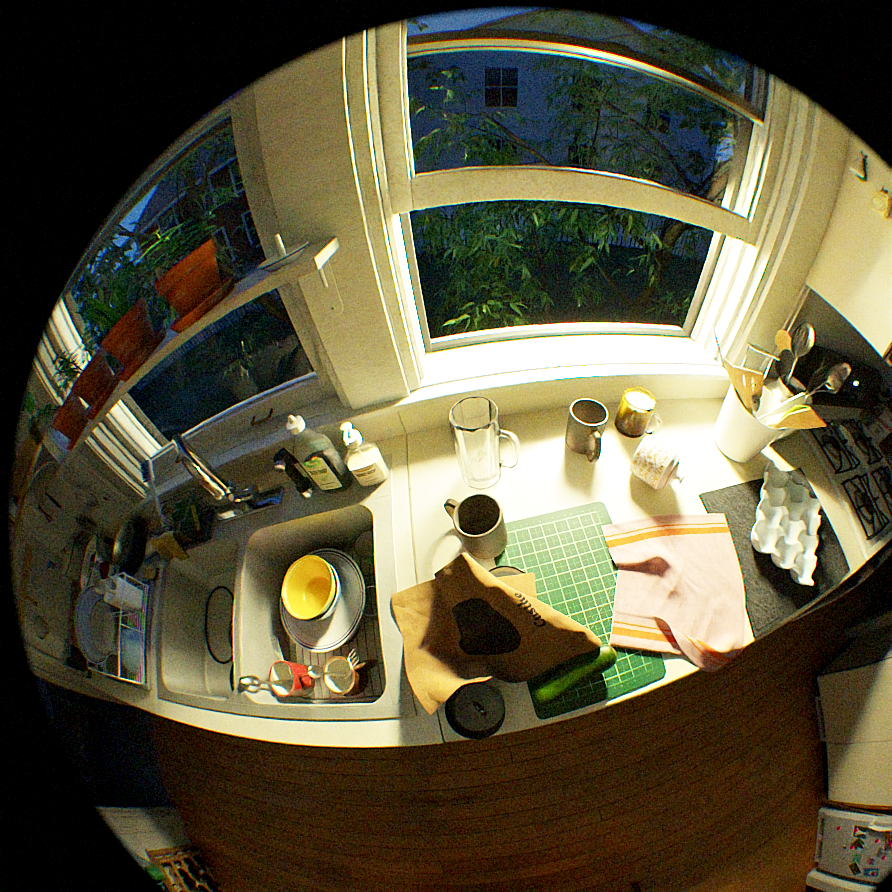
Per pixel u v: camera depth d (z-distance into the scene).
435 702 0.408
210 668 0.599
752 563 0.586
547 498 0.654
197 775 0.805
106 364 0.165
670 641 0.520
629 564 0.580
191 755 0.864
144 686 0.366
